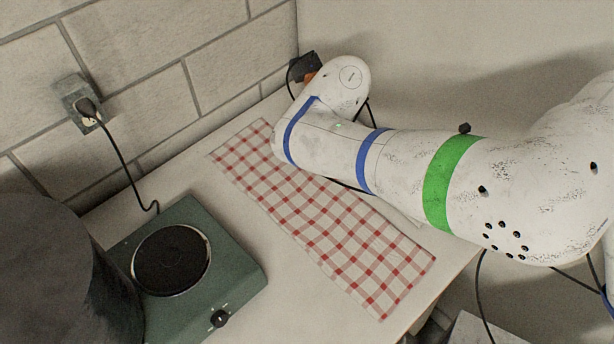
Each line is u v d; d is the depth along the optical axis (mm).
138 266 907
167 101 1085
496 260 1189
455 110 986
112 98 974
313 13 1166
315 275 980
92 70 901
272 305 942
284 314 930
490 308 1348
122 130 1041
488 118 929
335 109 777
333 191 1109
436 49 927
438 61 942
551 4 704
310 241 1026
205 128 1239
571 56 728
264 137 1223
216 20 1046
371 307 930
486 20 804
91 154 1020
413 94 1057
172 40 992
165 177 1153
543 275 1084
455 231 508
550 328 1185
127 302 764
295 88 1341
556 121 482
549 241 419
